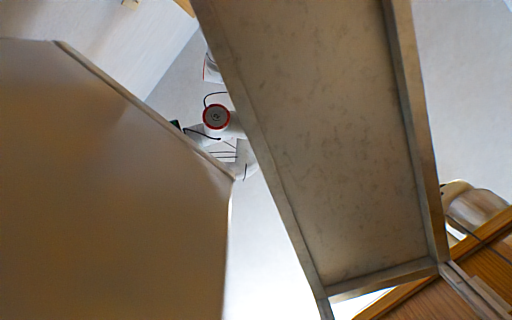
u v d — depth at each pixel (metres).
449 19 2.006
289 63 0.555
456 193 1.088
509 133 2.337
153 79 1.937
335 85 0.572
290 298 3.015
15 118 0.307
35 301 0.189
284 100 0.582
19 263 0.200
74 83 0.463
